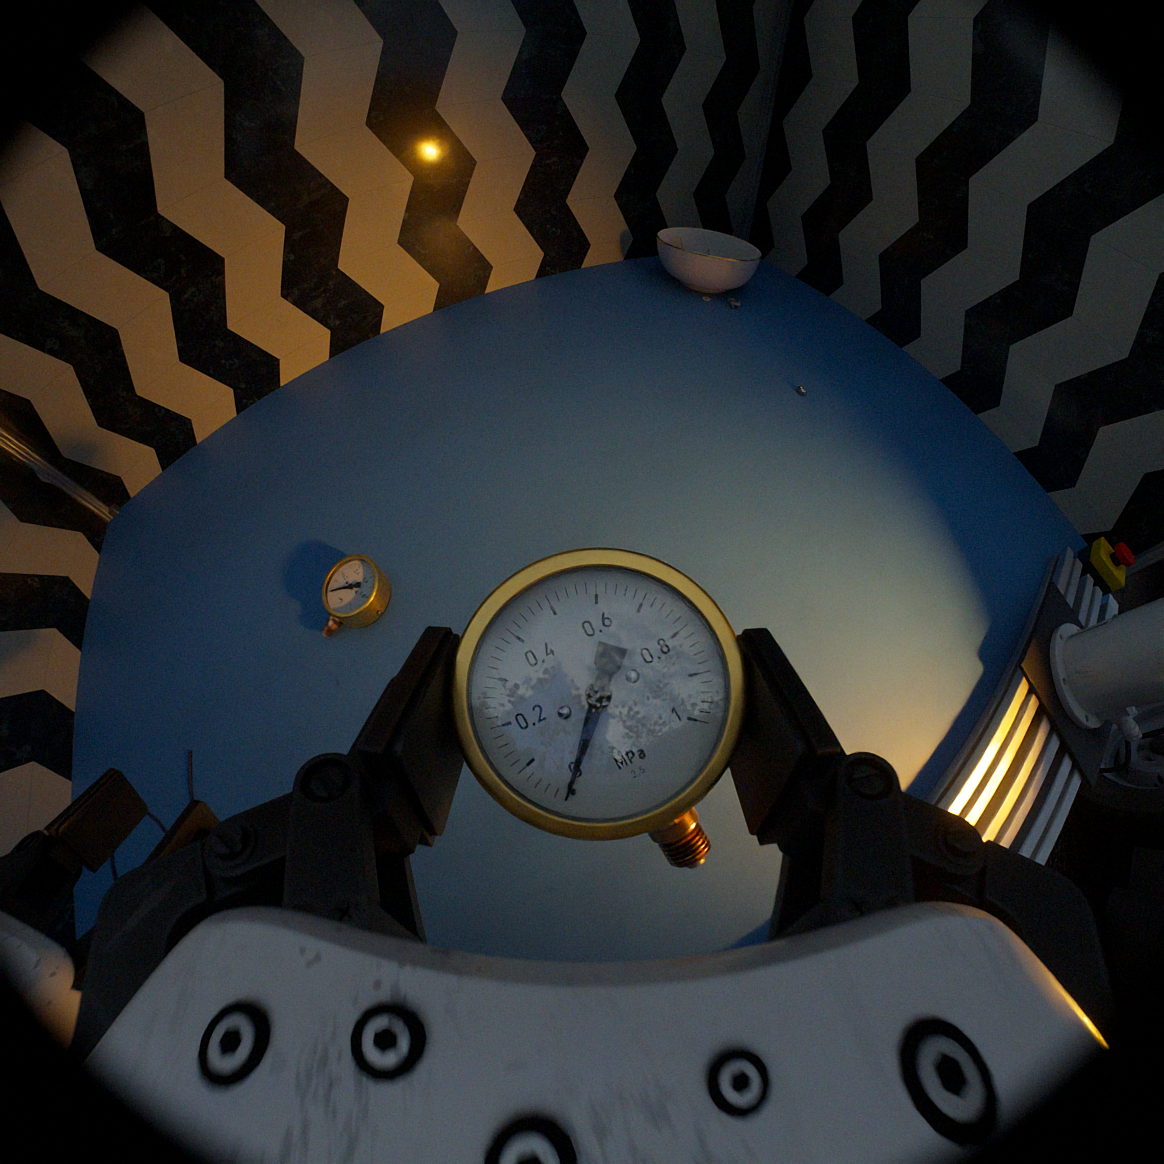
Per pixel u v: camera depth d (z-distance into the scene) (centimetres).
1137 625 14.5
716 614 8.1
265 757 26.3
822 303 64.1
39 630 23.6
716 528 36.9
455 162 39.4
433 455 42.4
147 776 23.2
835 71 29.7
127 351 29.9
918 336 52.6
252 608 33.6
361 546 36.9
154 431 41.2
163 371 36.3
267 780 25.3
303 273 41.5
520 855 23.9
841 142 39.0
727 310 58.6
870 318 60.4
